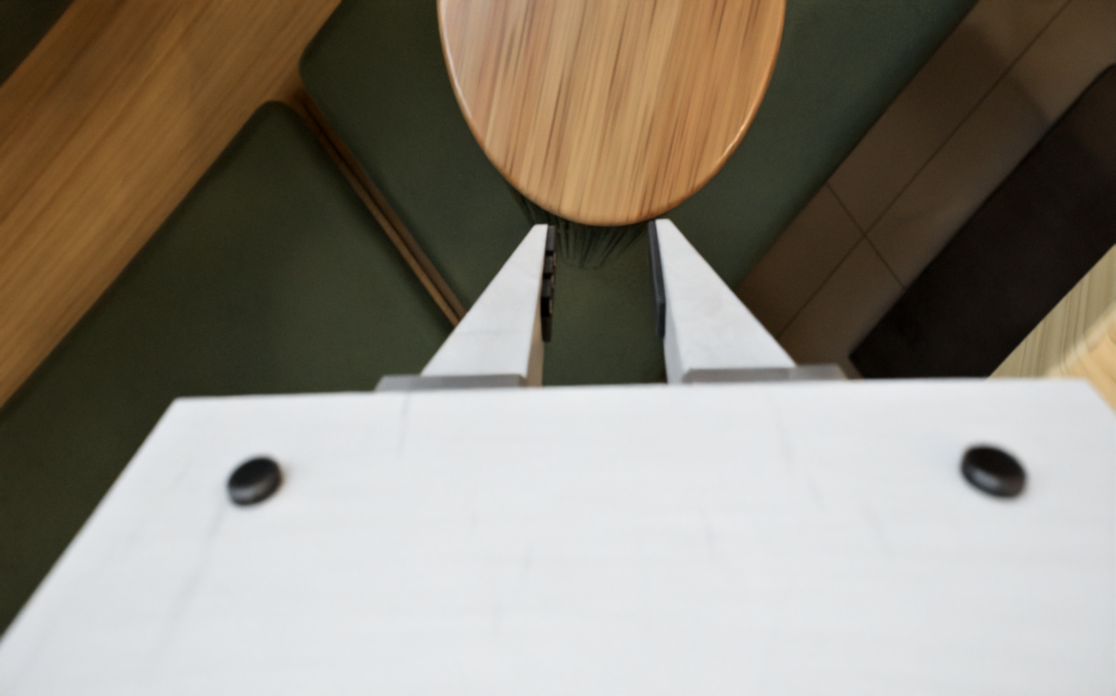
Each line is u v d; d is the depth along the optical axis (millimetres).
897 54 499
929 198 940
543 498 85
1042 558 76
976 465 83
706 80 207
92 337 517
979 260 928
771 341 130
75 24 551
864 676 67
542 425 94
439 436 94
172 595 79
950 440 88
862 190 941
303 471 91
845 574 75
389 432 95
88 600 79
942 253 929
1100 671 67
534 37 208
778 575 75
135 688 71
